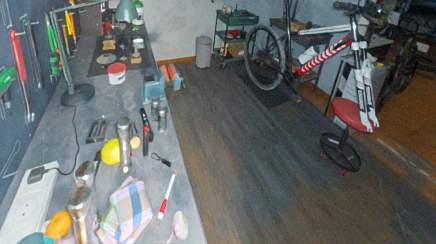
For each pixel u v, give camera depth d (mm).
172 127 871
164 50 2939
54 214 540
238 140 1904
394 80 2506
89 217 437
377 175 1776
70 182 616
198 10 3039
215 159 1685
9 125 582
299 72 1609
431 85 3748
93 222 468
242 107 2357
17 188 581
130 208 548
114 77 1066
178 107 2196
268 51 2035
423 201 1616
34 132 734
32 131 719
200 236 543
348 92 2143
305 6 3090
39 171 573
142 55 1419
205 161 1655
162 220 563
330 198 1527
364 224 1396
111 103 949
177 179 672
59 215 500
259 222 1314
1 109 548
